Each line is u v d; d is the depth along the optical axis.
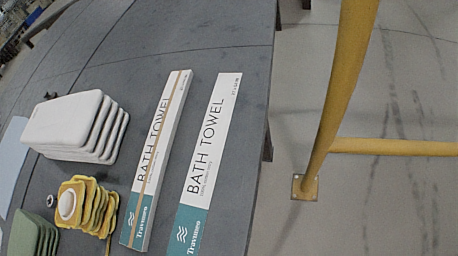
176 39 0.613
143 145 0.443
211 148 0.398
